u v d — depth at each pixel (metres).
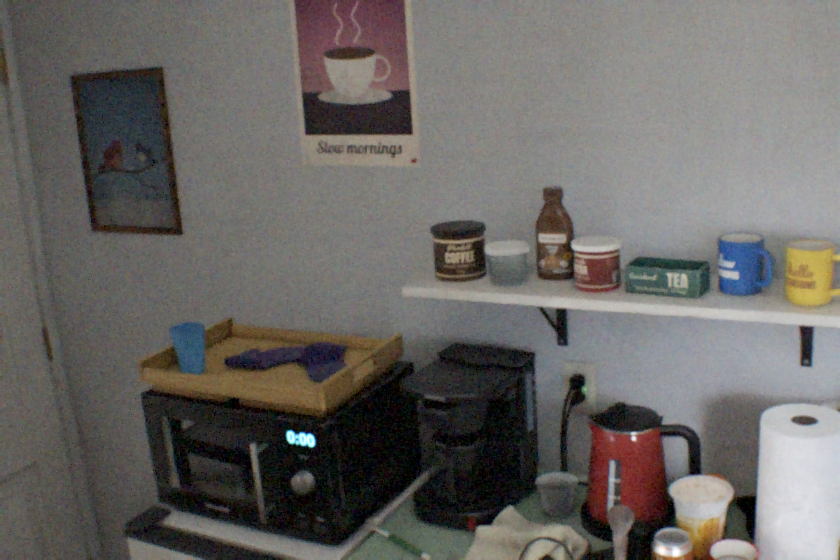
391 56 1.969
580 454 1.997
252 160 2.206
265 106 2.151
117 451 2.704
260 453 1.815
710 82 1.683
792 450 1.452
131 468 2.693
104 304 2.569
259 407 1.815
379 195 2.069
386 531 1.815
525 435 1.873
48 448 2.693
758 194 1.693
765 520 1.520
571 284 1.771
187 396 1.897
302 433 1.750
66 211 2.551
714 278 1.737
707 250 1.763
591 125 1.809
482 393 1.729
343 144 2.077
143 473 2.673
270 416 1.779
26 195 2.565
